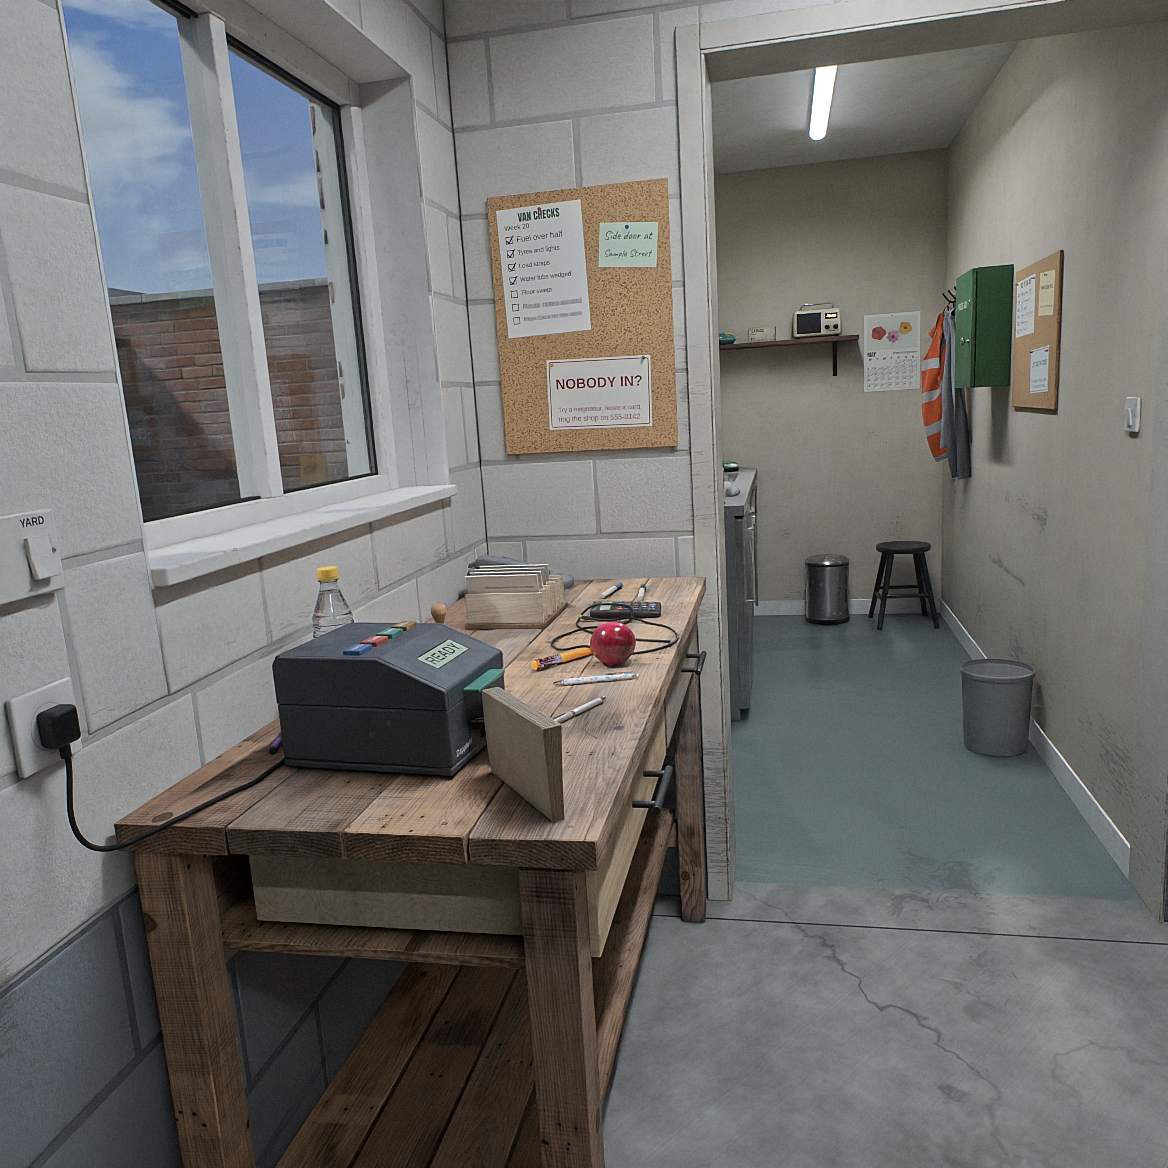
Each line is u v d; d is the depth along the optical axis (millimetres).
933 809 3040
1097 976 2156
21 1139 973
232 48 1710
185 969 1128
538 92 2254
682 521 2392
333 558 1658
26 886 983
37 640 1003
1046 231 3243
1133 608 2492
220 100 1579
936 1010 2072
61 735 988
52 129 1041
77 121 1076
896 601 5637
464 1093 1496
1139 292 2413
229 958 1332
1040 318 3289
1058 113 3086
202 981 1138
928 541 5538
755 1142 1740
